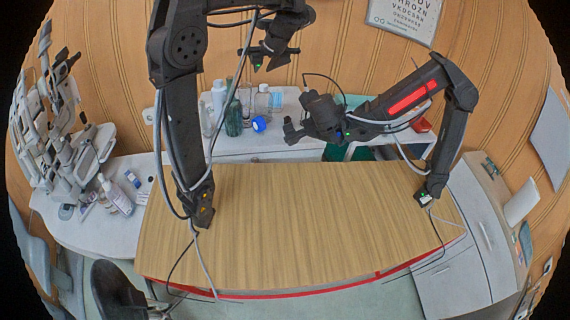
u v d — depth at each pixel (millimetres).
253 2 216
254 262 359
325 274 352
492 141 641
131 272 812
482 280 403
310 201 477
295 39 734
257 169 531
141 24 471
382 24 696
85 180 417
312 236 413
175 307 755
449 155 345
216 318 774
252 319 809
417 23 677
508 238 326
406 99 311
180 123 231
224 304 849
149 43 159
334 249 393
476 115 742
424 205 477
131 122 805
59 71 210
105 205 454
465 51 680
